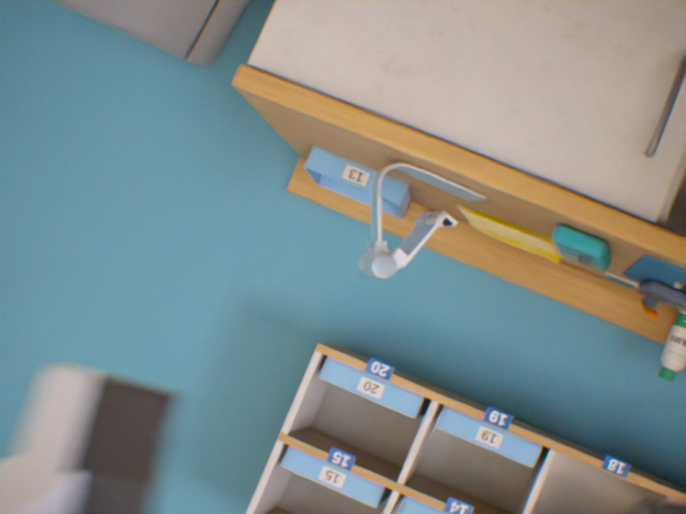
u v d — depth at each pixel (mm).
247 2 1693
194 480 1930
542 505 1843
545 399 1871
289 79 1463
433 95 1437
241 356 1941
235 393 1936
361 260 1549
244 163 1974
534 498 1636
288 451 1696
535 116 1419
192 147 1988
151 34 1721
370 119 1422
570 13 1426
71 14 2042
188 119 1994
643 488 1825
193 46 1740
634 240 1367
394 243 1928
